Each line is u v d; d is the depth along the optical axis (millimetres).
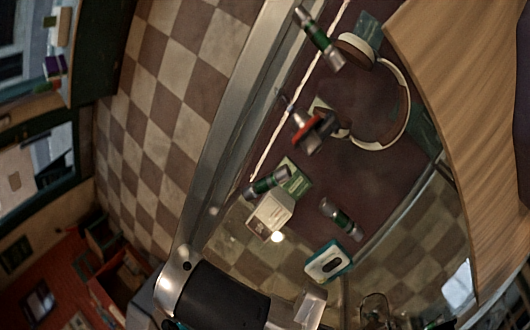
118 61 1353
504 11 52
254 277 1611
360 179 633
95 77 1201
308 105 621
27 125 915
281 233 1377
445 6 86
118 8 1067
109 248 2315
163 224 1812
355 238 170
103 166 1970
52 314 1104
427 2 92
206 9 1071
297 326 189
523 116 59
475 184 111
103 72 1260
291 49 180
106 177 2010
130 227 2119
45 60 754
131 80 1426
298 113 150
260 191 188
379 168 600
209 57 1162
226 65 1145
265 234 468
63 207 1735
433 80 109
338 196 676
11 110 684
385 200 621
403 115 317
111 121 1671
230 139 207
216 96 1225
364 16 395
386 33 119
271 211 443
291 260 1425
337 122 136
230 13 1039
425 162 534
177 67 1252
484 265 119
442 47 98
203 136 1344
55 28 742
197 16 1101
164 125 1433
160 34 1217
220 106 198
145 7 1187
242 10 1014
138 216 1955
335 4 501
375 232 665
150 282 1767
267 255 1482
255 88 190
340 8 497
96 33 1005
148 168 1644
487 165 101
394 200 609
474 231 120
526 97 52
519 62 54
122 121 1603
